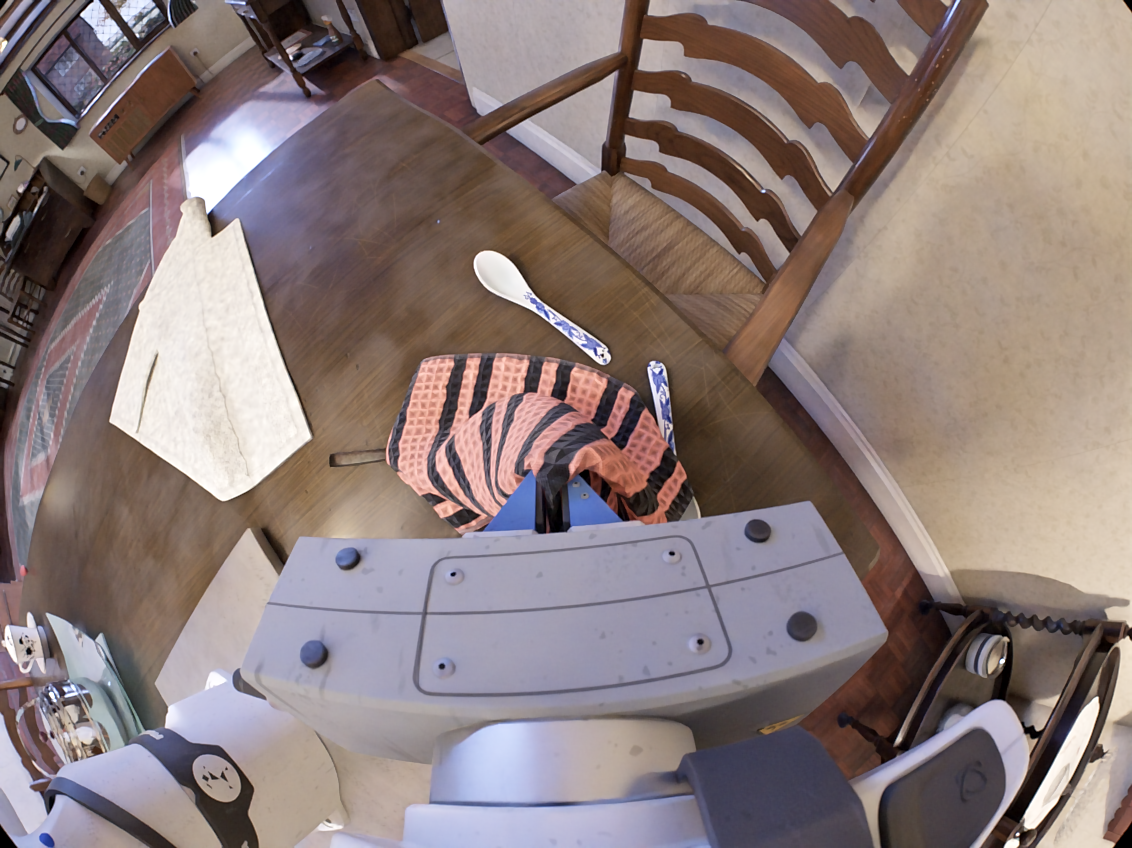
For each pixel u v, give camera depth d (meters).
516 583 0.078
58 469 0.328
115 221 1.638
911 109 0.243
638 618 0.070
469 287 0.326
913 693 0.808
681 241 0.668
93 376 0.356
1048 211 0.207
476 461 0.231
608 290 0.318
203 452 0.278
